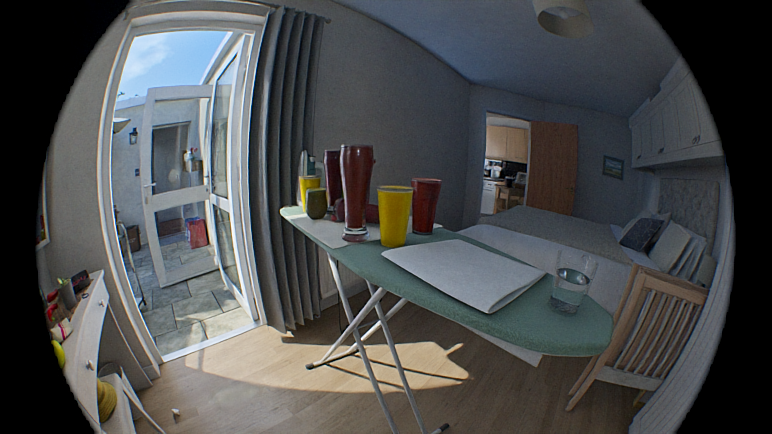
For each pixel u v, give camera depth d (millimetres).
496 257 540
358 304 1952
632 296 592
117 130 1656
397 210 562
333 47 1319
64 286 205
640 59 651
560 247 1373
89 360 190
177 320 1378
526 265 491
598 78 1441
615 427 534
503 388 1087
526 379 1119
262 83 986
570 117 2730
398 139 2088
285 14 894
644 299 587
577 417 737
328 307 1882
